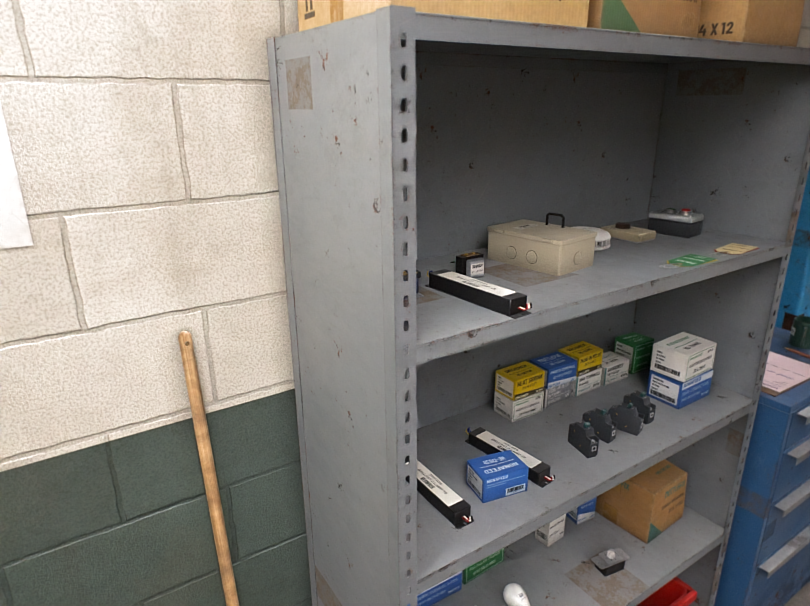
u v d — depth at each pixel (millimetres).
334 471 1142
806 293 2333
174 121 976
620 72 1538
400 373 849
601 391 1657
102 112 914
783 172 1438
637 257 1330
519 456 1304
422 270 1242
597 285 1129
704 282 1665
